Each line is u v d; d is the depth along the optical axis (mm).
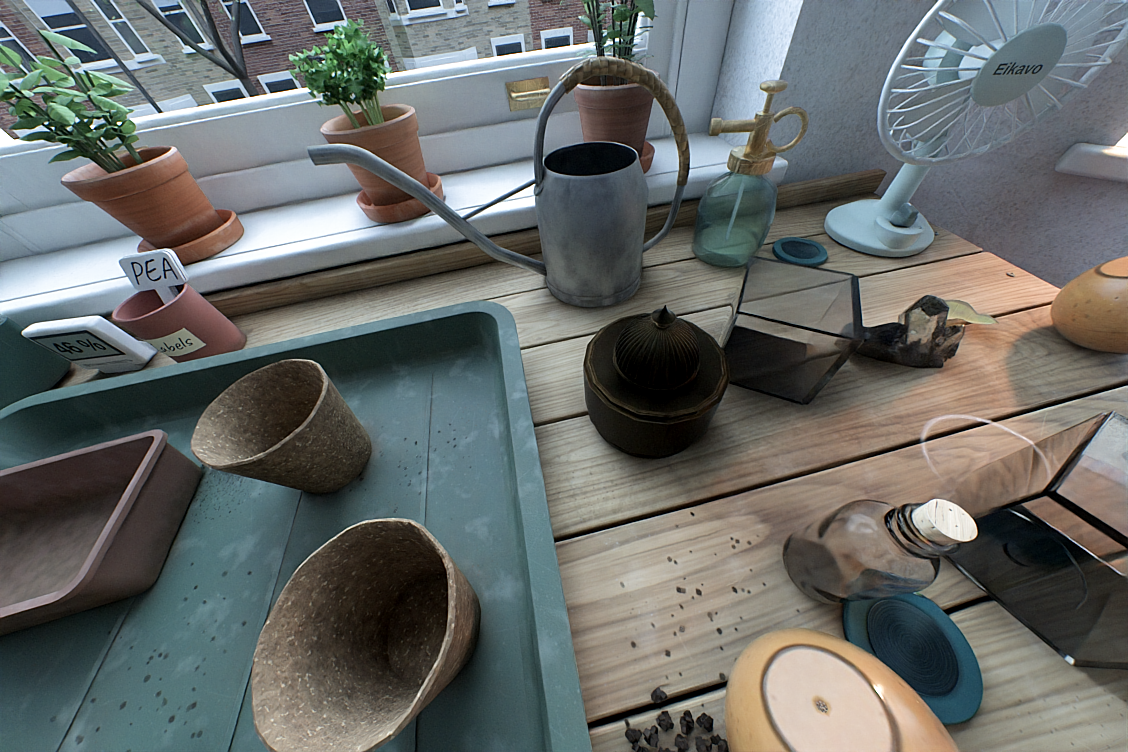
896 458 232
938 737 103
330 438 214
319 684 138
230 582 213
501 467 249
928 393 262
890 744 100
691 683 168
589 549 213
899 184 357
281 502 245
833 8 336
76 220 429
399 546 170
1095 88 373
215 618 200
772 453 242
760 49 390
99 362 349
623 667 175
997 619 172
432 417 283
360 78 311
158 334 307
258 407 231
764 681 125
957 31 271
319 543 224
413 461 258
